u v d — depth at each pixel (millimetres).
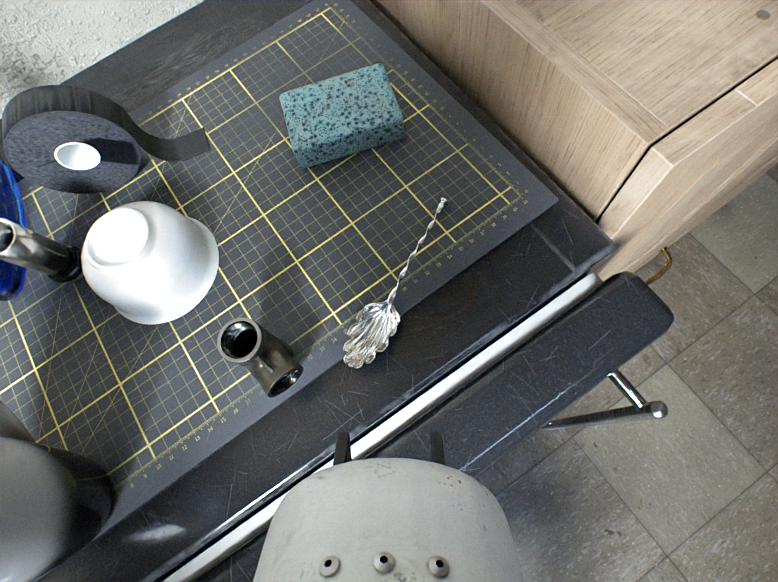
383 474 124
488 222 312
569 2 298
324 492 122
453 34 360
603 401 1052
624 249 508
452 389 296
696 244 1155
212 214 339
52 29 408
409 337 294
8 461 204
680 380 1049
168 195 349
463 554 104
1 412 244
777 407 1008
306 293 309
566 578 942
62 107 284
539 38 290
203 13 420
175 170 356
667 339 1084
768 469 969
